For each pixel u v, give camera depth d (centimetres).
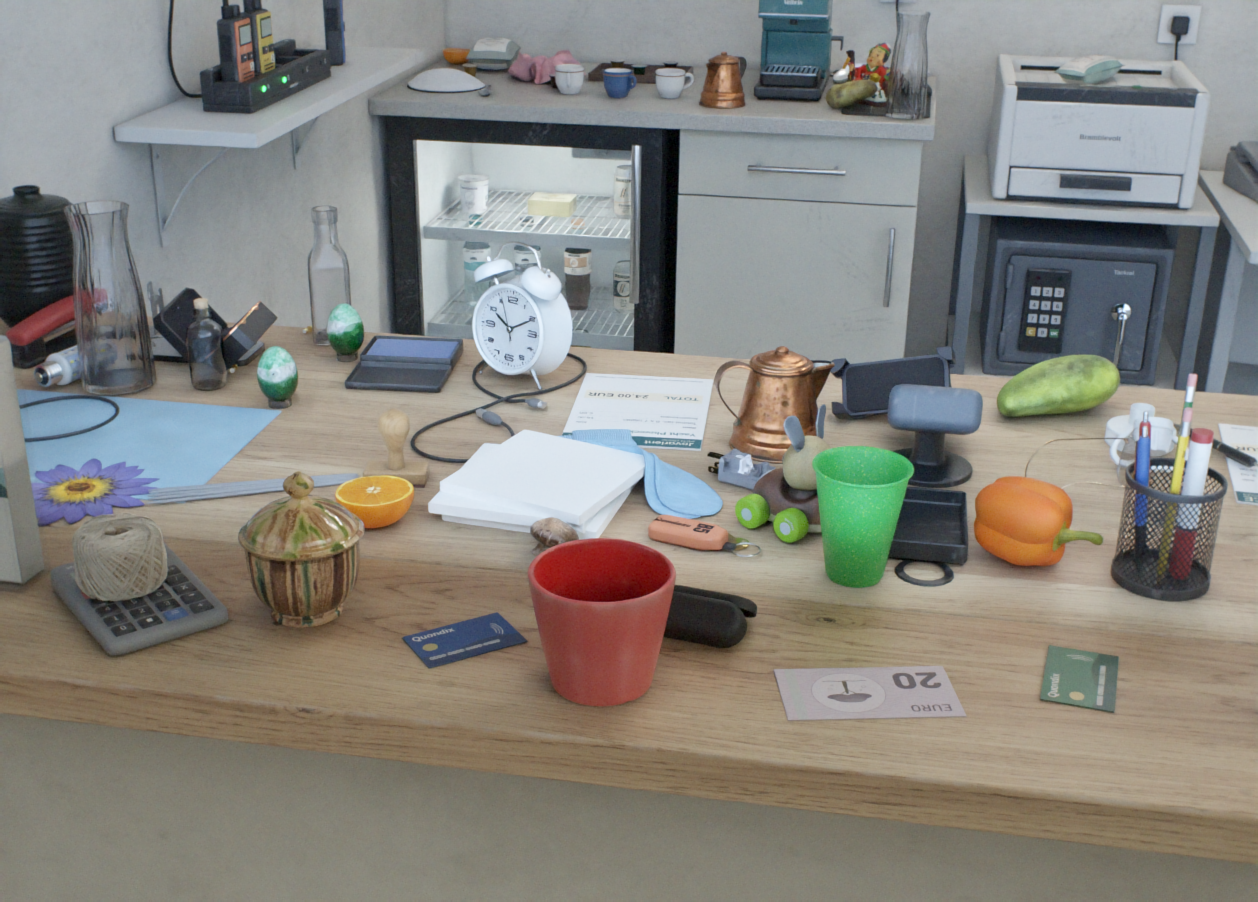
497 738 113.8
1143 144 314.6
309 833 136.6
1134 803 106.1
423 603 130.8
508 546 140.7
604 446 154.2
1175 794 106.8
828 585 134.4
